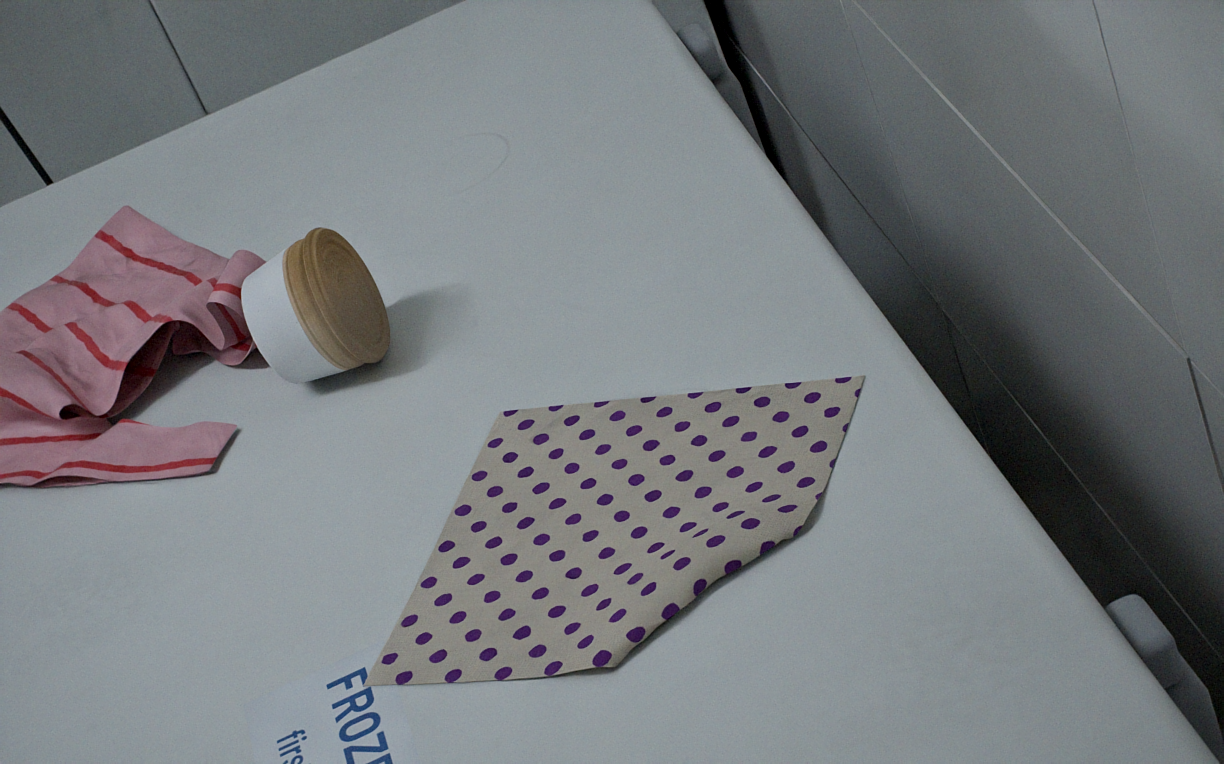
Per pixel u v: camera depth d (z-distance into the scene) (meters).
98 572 1.680
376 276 1.870
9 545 1.745
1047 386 1.790
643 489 1.541
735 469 1.526
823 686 1.348
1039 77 1.443
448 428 1.673
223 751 1.482
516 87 2.037
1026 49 1.444
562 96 1.997
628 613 1.435
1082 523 1.886
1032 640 1.322
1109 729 1.254
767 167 1.805
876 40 1.845
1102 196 1.423
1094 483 1.781
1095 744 1.249
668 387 1.623
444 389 1.714
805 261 1.685
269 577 1.607
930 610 1.367
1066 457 1.836
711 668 1.391
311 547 1.618
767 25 2.298
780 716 1.341
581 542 1.521
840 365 1.577
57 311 1.984
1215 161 1.196
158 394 1.841
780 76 2.354
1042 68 1.428
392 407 1.718
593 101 1.972
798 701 1.346
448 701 1.447
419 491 1.626
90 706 1.563
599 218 1.825
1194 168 1.232
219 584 1.620
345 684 1.492
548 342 1.716
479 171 1.945
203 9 2.349
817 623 1.390
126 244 2.031
